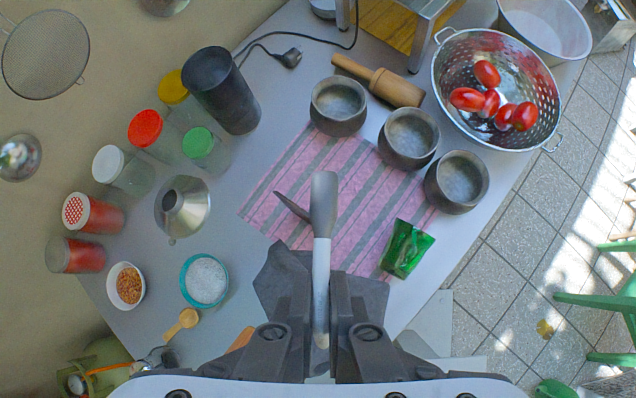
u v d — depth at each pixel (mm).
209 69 561
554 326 1142
